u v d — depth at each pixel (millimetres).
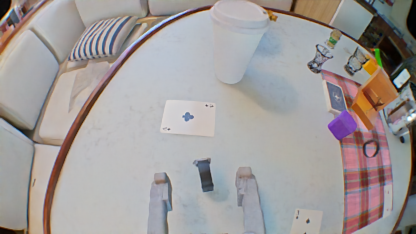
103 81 284
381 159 243
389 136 277
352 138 266
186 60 330
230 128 265
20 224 207
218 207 209
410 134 281
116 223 184
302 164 241
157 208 134
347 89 333
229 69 265
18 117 364
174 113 270
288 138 262
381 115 309
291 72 335
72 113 553
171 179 223
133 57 332
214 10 189
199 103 281
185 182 223
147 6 853
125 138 246
